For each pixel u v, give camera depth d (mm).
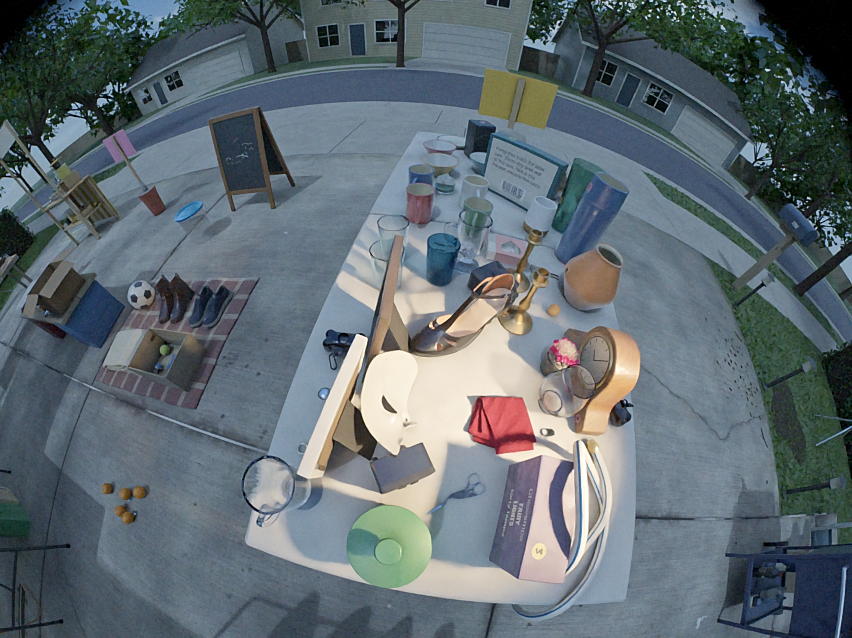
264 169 1606
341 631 902
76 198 1773
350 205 1883
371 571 309
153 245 1848
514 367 522
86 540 925
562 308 584
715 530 975
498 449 445
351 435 379
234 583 953
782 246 1060
